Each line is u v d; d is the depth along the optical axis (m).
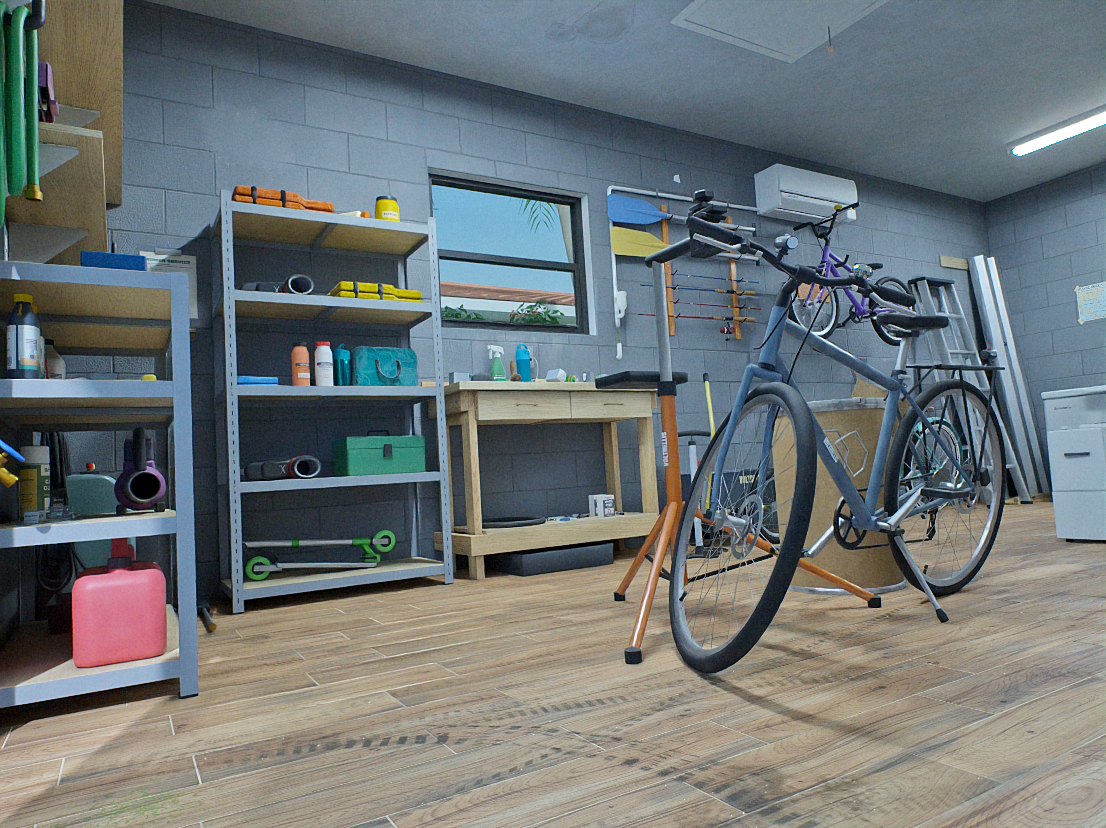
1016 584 2.466
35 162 1.575
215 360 3.248
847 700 1.412
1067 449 3.380
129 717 1.579
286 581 2.986
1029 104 4.743
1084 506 3.324
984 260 6.298
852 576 2.458
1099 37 3.999
